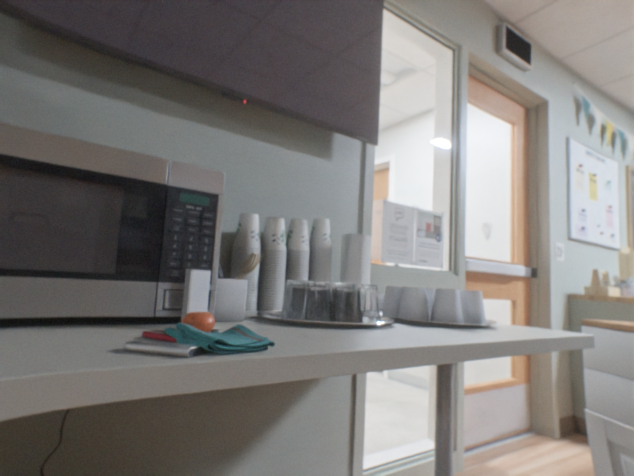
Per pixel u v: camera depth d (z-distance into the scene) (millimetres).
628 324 1178
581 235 2862
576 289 2801
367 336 769
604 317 2543
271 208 1411
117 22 1061
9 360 428
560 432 2513
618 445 1188
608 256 3159
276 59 1344
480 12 2291
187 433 1196
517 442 2341
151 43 1108
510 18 2422
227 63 1238
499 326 1182
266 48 1323
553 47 2688
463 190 2072
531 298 2634
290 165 1470
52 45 1062
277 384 1382
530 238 2683
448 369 1240
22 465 983
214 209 842
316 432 1464
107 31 1045
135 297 738
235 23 1262
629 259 3213
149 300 751
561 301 2659
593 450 1240
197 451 1210
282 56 1358
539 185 2690
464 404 2171
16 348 490
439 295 1091
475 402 2230
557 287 2639
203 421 1226
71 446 1031
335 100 1484
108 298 712
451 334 891
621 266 3247
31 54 1037
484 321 1131
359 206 1658
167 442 1162
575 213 2829
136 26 1088
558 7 2341
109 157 728
